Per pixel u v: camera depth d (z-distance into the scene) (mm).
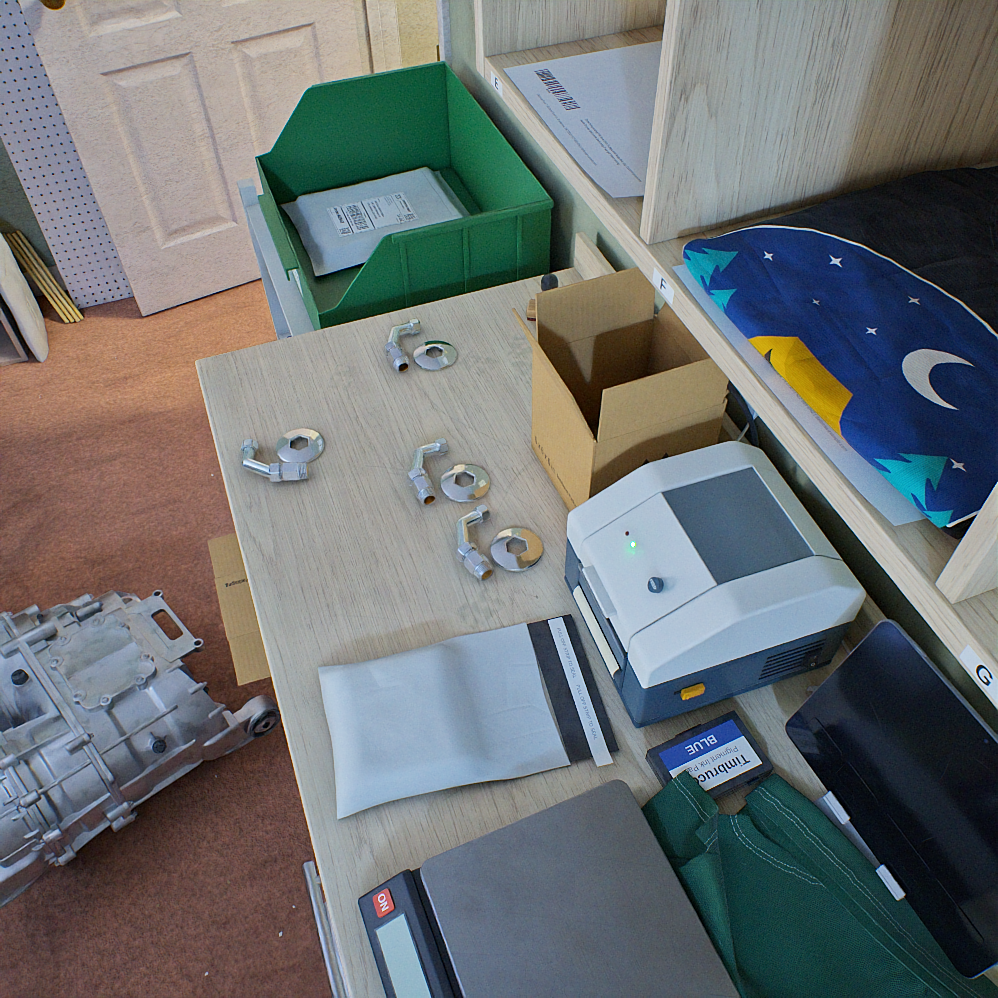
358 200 1733
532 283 1378
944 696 734
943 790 738
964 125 593
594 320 1035
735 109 519
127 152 2426
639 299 1040
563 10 740
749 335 496
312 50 2502
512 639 968
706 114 514
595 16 754
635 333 1073
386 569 1034
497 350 1278
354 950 774
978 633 383
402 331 1286
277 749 1861
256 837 1745
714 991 714
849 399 452
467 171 1773
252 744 1869
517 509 1089
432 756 857
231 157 2579
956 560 381
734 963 736
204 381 1245
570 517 923
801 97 529
